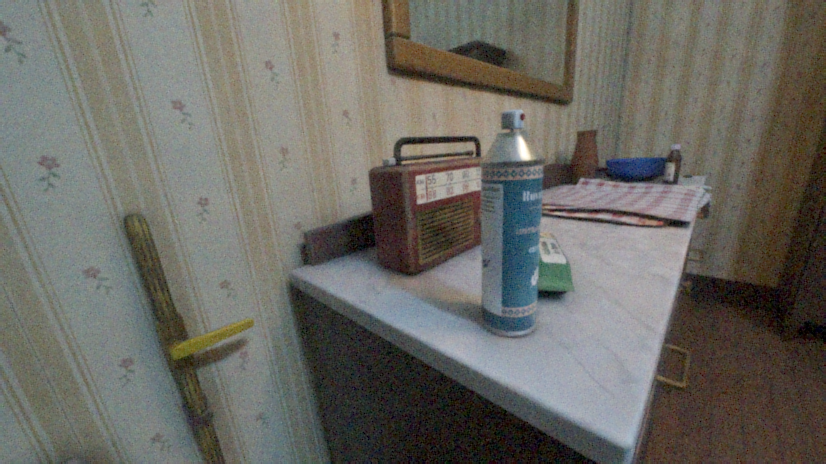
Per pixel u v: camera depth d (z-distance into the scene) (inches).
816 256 54.95
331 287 17.19
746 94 66.46
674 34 72.03
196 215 17.10
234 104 17.65
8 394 13.06
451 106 31.72
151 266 14.54
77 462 14.42
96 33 13.40
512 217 10.30
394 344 13.41
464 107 33.32
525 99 43.19
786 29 60.61
